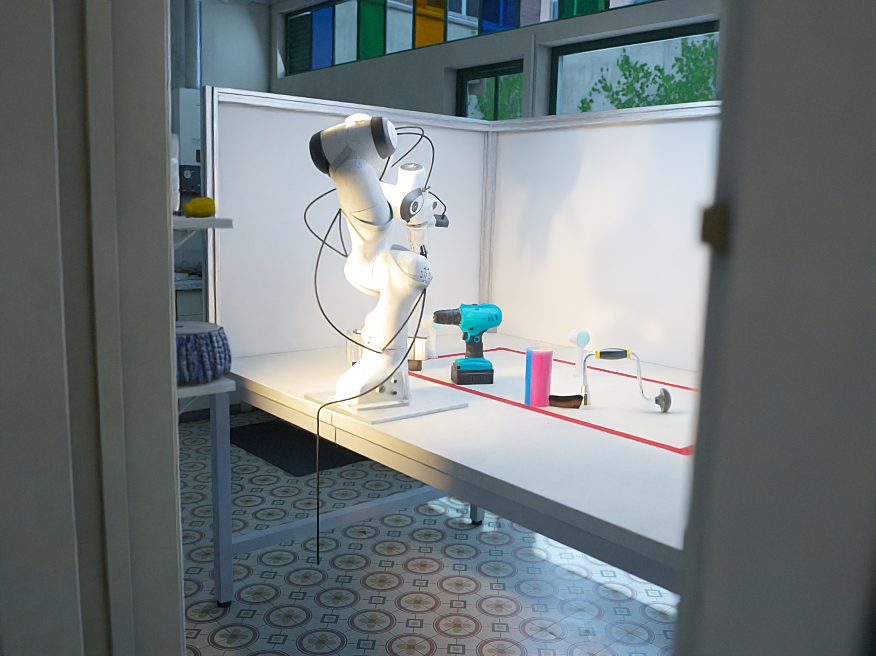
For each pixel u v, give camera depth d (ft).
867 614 0.895
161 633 3.799
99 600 3.564
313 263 8.891
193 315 15.482
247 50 17.131
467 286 10.488
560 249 9.623
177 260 16.700
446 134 9.897
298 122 8.522
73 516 3.280
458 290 10.392
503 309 10.477
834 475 0.907
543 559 9.962
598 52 23.099
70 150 3.227
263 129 8.265
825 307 0.899
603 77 23.027
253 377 7.478
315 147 6.093
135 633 3.706
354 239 6.216
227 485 8.351
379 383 5.942
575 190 9.366
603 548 4.278
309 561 9.729
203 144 7.811
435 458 5.309
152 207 3.497
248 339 8.489
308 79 16.454
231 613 8.413
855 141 0.858
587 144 9.170
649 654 7.822
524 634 8.161
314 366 8.070
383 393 6.375
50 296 3.101
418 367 7.969
